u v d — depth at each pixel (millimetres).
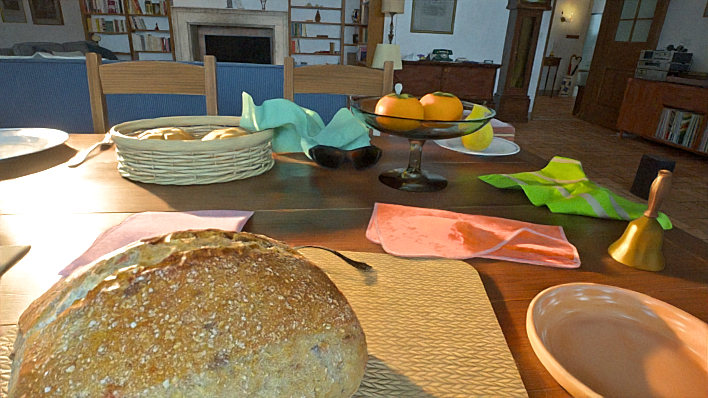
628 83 4554
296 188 634
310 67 1329
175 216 498
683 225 2434
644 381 277
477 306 362
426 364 294
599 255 469
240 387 191
